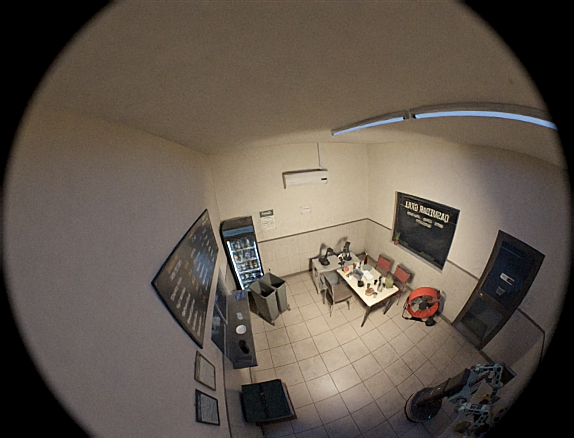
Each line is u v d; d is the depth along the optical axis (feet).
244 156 9.749
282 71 1.575
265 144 9.157
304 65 1.436
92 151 0.919
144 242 2.234
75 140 0.557
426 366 4.326
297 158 10.692
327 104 3.037
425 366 4.358
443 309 6.545
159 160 3.025
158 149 2.938
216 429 1.408
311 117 4.161
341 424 3.173
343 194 12.616
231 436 1.557
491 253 3.595
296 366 6.603
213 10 0.336
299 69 1.541
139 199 2.208
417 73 1.069
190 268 4.004
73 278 0.597
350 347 7.155
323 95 2.510
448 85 0.966
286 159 10.530
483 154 3.200
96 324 0.711
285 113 3.625
